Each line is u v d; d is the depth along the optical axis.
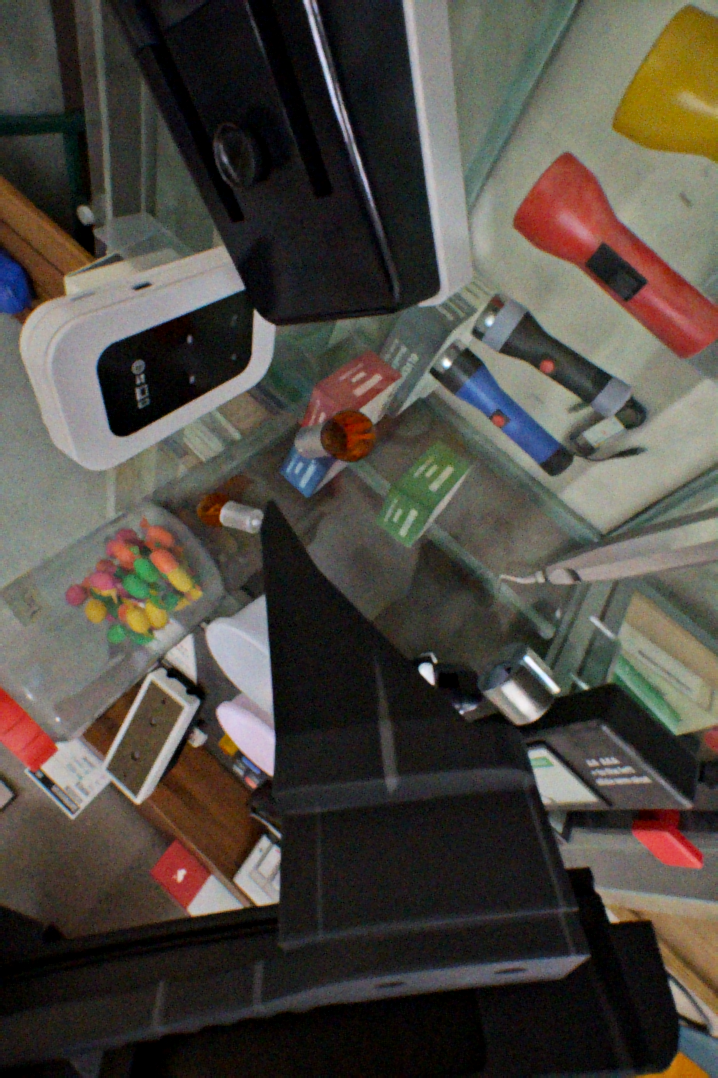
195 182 0.153
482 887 0.053
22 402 1.336
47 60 1.269
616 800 0.244
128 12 0.130
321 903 0.053
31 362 0.156
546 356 0.407
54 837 0.941
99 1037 0.053
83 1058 0.693
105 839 0.963
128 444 0.196
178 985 0.055
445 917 0.051
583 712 0.234
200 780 0.800
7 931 0.077
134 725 0.623
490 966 0.051
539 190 0.335
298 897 0.053
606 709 0.225
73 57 1.304
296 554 0.099
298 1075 0.062
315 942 0.052
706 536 0.160
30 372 0.160
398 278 0.143
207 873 0.807
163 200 0.249
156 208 0.255
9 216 1.152
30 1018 0.055
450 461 0.535
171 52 0.130
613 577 0.188
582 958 0.051
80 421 0.172
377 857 0.055
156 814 0.795
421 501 0.491
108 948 0.068
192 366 0.202
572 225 0.337
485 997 0.062
